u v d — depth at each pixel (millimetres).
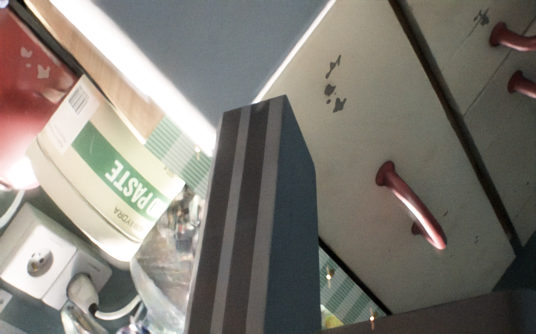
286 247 148
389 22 616
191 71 400
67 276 1162
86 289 1162
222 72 414
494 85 759
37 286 1134
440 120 726
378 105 657
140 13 365
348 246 727
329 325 920
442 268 867
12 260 1086
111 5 353
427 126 717
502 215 941
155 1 367
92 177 567
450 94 723
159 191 591
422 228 777
